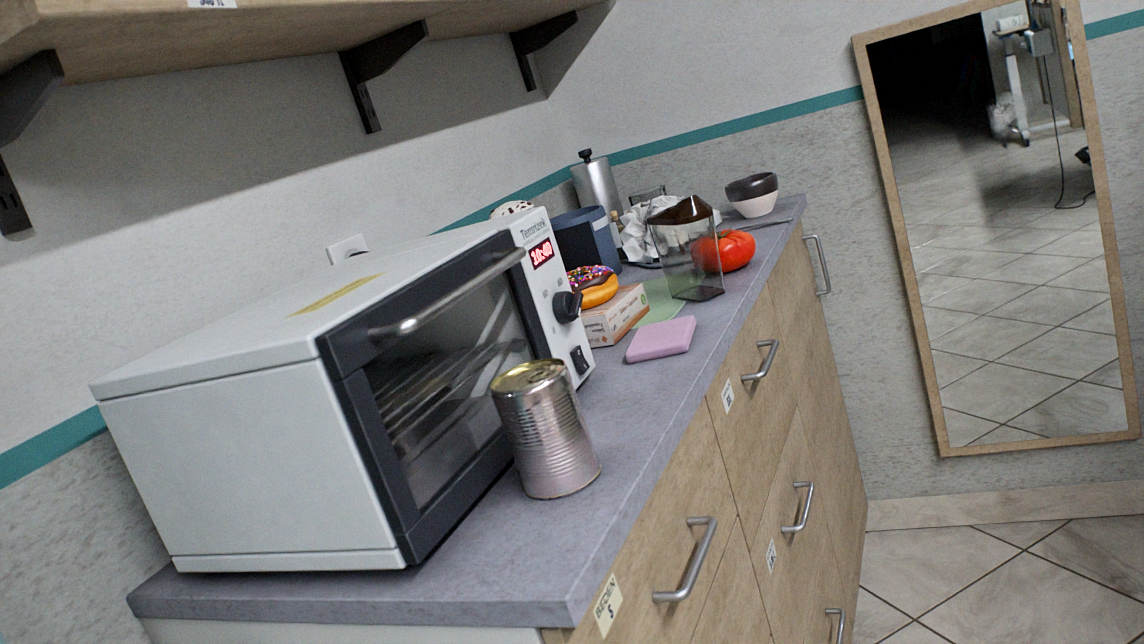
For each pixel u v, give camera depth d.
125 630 0.822
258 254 1.069
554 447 0.730
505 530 0.715
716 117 1.788
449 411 0.968
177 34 0.795
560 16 1.755
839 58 1.648
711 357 0.977
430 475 0.796
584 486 0.744
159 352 0.798
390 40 1.242
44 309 0.806
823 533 1.456
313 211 1.174
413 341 0.999
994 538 1.810
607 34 1.816
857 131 1.684
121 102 0.922
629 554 0.737
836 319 1.840
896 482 1.918
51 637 0.756
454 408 0.973
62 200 0.841
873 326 1.813
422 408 0.949
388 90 1.380
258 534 0.730
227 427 0.695
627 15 1.784
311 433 0.656
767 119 1.747
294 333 0.650
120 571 0.829
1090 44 1.468
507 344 0.920
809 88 1.692
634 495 0.718
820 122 1.707
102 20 0.655
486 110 1.662
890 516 1.954
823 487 1.518
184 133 0.994
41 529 0.766
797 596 1.229
